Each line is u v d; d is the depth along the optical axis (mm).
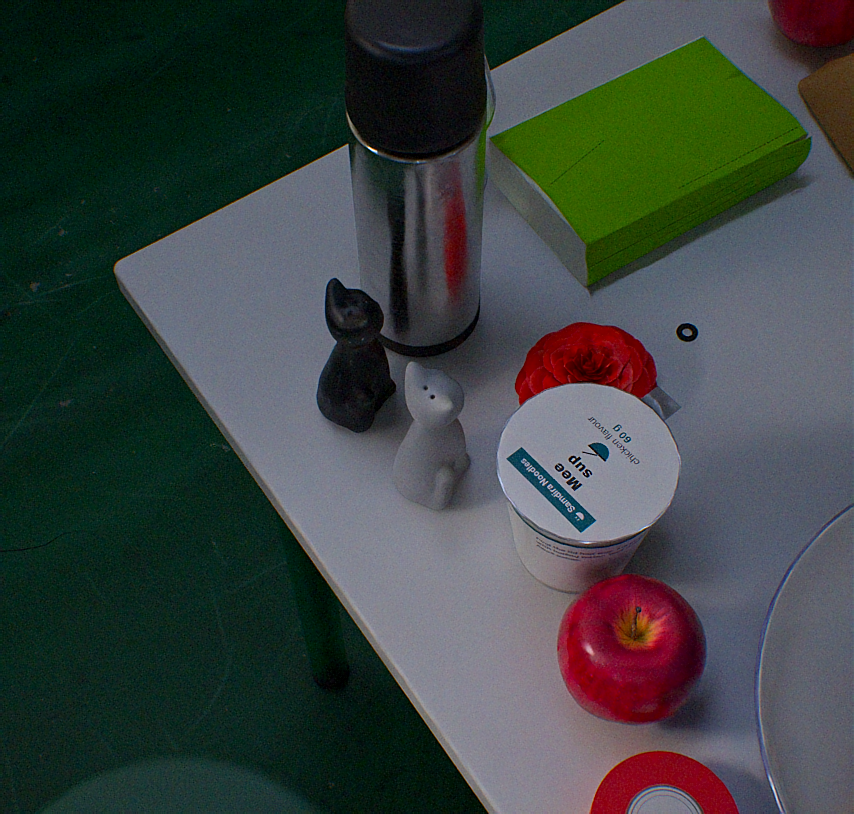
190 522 1664
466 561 829
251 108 1993
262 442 871
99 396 1753
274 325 915
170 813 1046
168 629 1596
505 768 767
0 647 1587
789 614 731
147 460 1707
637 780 744
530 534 752
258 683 1564
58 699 1556
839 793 725
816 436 871
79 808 1049
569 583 797
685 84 966
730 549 833
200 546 1648
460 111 716
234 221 958
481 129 747
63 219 1894
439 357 902
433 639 805
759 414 879
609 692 723
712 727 778
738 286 929
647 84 966
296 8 2092
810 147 945
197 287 930
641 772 747
